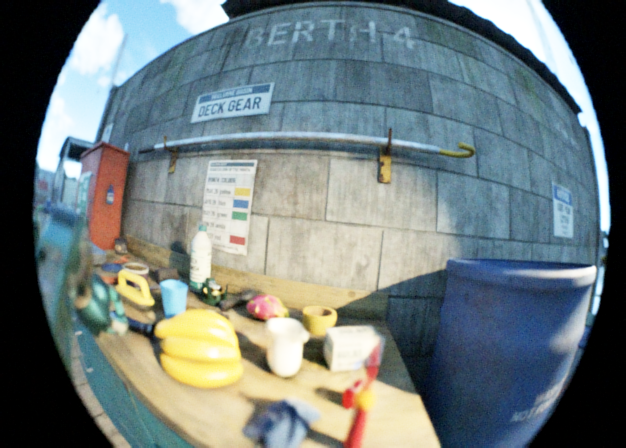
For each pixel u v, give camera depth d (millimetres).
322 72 842
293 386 304
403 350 701
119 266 581
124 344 219
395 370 365
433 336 688
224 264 827
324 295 708
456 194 722
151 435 157
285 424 188
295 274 783
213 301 588
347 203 779
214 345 274
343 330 426
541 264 426
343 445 176
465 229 706
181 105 955
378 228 761
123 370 159
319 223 789
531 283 201
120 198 865
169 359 230
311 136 749
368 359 381
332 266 768
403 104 781
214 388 244
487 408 198
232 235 827
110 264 545
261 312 534
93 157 677
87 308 120
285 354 320
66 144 2102
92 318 124
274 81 871
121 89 1202
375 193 768
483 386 232
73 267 79
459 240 706
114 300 213
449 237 714
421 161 753
